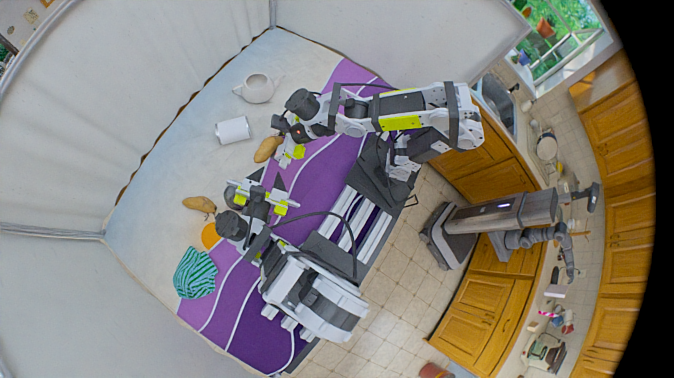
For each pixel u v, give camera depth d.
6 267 0.181
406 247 1.543
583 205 0.521
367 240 0.649
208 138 0.745
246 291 0.658
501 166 0.941
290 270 0.246
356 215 0.662
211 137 0.746
